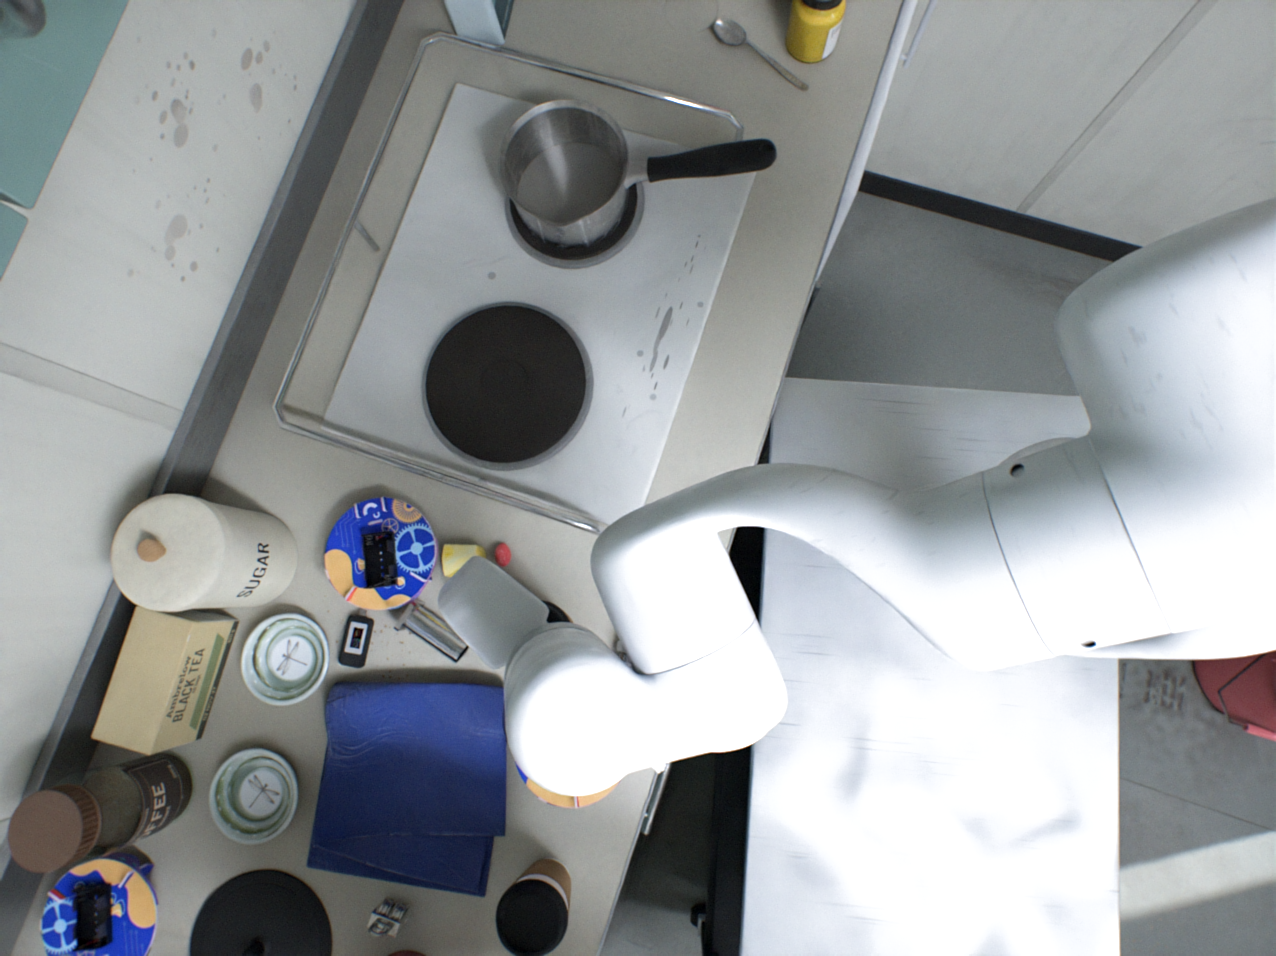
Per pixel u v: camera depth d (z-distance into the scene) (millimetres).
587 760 357
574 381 794
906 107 1467
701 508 345
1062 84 1294
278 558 766
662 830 1589
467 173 848
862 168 888
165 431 760
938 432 867
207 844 770
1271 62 1131
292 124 798
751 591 1434
